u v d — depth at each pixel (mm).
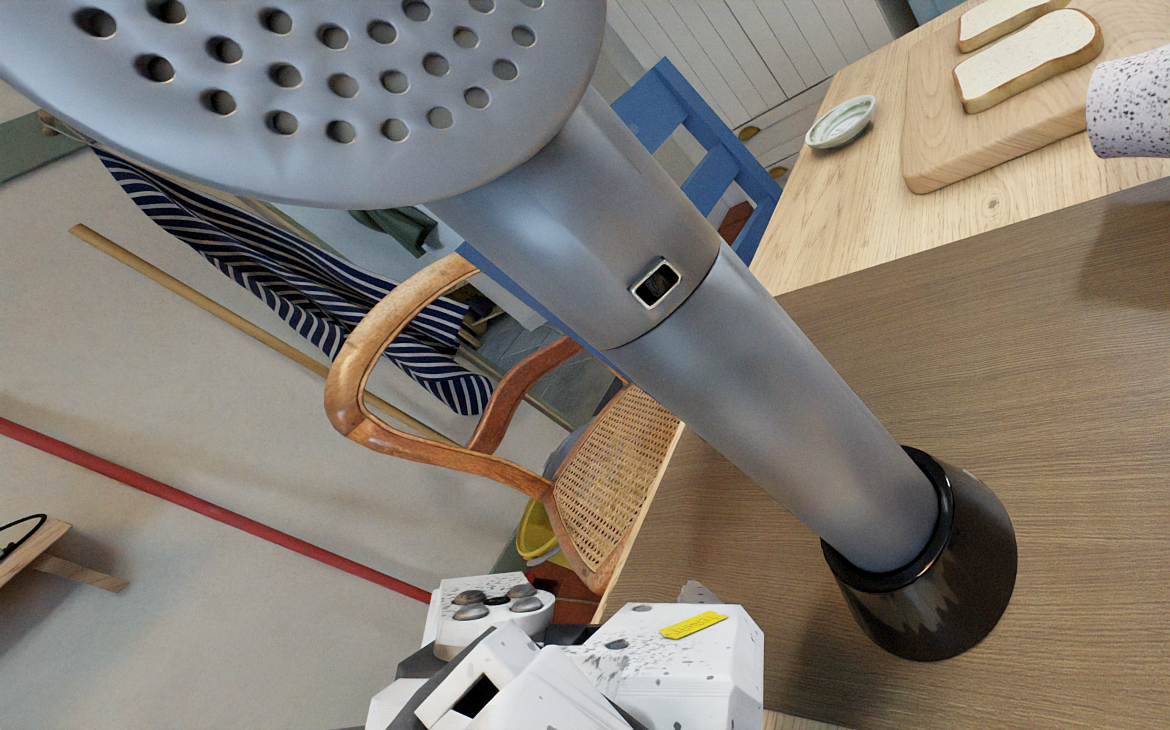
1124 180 322
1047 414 241
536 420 1810
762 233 789
